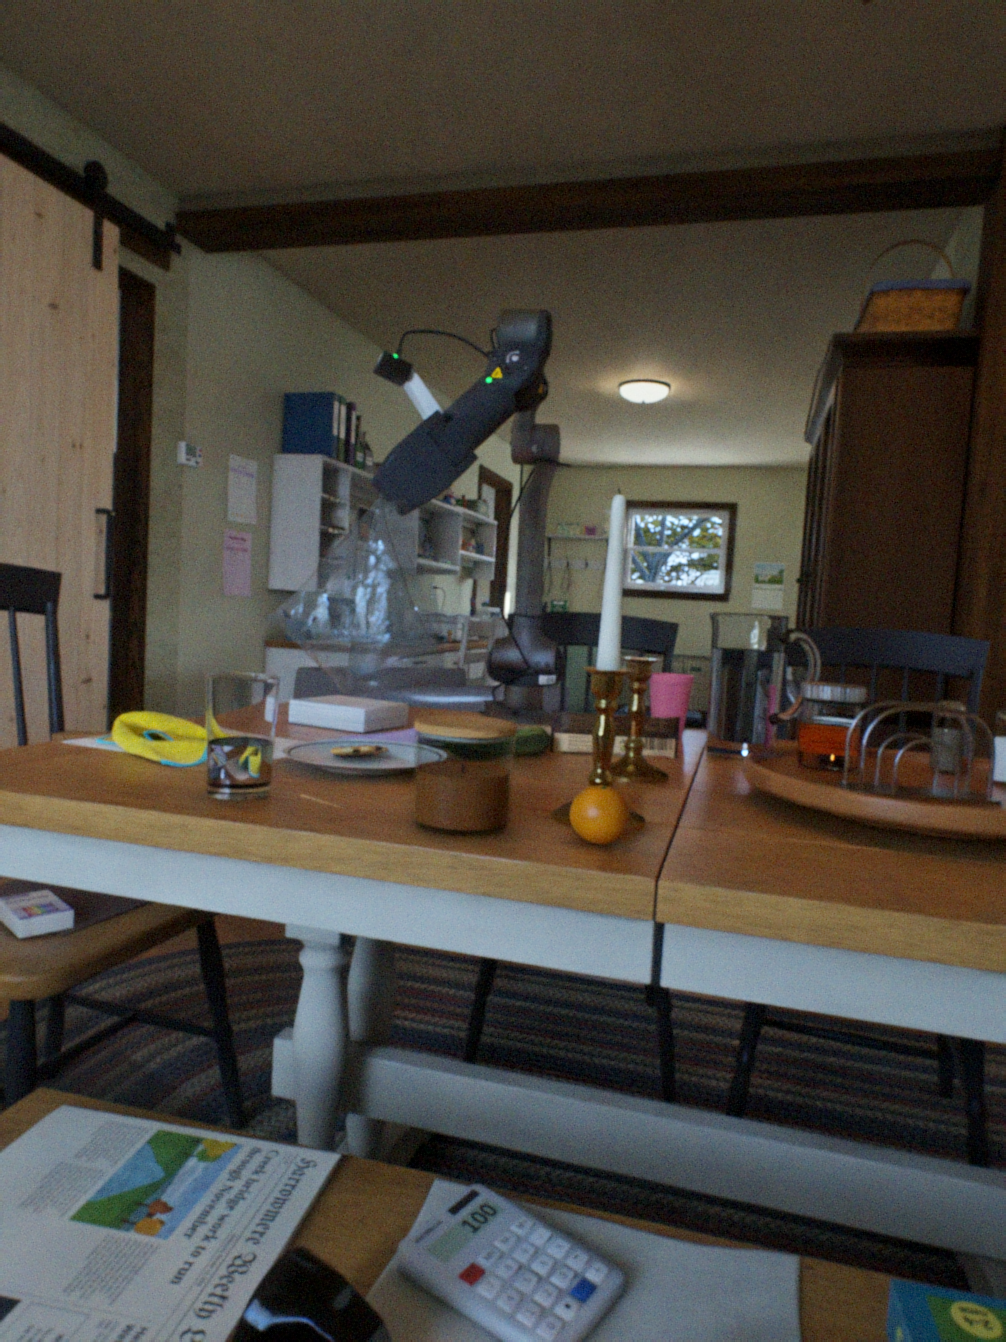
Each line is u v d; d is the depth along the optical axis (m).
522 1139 1.200
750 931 0.659
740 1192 1.123
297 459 4.008
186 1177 0.739
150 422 3.217
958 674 1.789
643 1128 1.153
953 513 2.702
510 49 2.315
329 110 2.652
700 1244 0.702
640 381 5.421
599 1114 1.168
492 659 1.443
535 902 0.703
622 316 4.319
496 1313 0.601
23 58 2.478
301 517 4.018
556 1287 0.628
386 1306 0.621
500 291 4.075
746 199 2.769
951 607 2.717
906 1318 0.580
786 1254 0.697
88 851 0.891
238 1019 1.978
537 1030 2.011
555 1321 0.596
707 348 4.746
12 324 2.504
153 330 3.196
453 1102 1.225
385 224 3.102
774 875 0.705
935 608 2.729
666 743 1.269
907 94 2.411
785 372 5.111
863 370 2.751
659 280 3.834
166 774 0.960
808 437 4.058
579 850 0.747
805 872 0.719
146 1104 1.631
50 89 2.626
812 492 3.627
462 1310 0.614
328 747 1.123
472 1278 0.626
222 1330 0.587
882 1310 0.647
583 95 2.502
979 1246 1.049
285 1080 1.296
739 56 2.290
